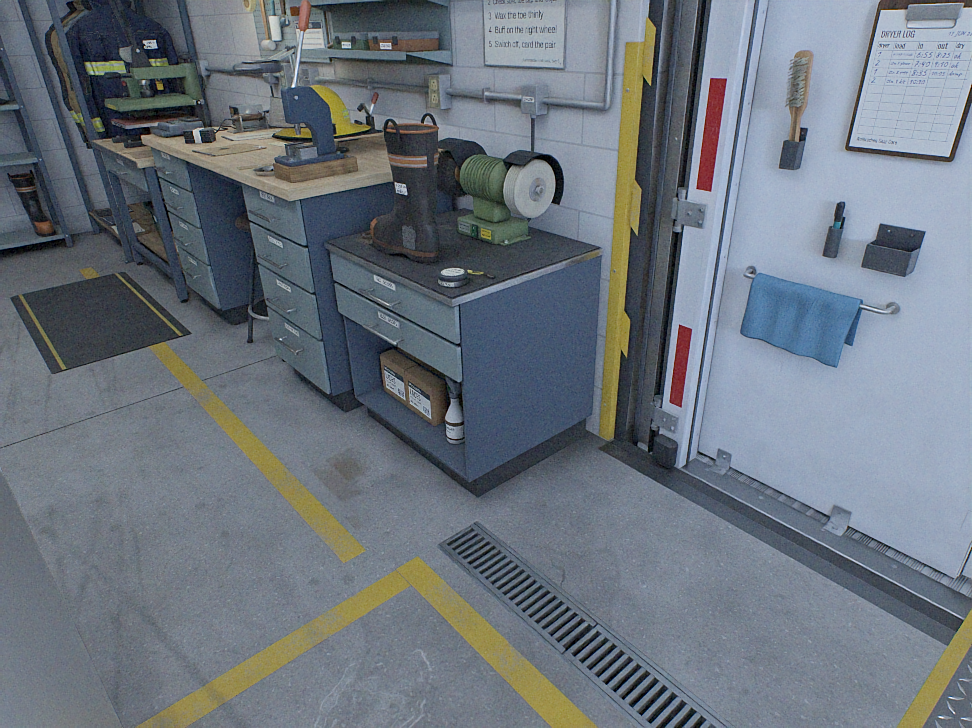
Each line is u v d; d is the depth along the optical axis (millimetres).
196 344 3150
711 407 2143
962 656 1530
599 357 2231
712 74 1663
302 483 2175
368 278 2041
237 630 1654
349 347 2375
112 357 3049
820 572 1773
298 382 2789
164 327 3324
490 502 2064
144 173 3302
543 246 2060
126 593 1773
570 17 1867
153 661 1580
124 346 3138
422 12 2335
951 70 1363
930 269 1526
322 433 2437
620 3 1731
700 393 2102
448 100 2376
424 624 1654
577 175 2040
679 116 1800
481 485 2074
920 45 1389
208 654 1593
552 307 1983
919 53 1395
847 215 1626
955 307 1513
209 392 2732
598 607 1687
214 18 3747
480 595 1732
